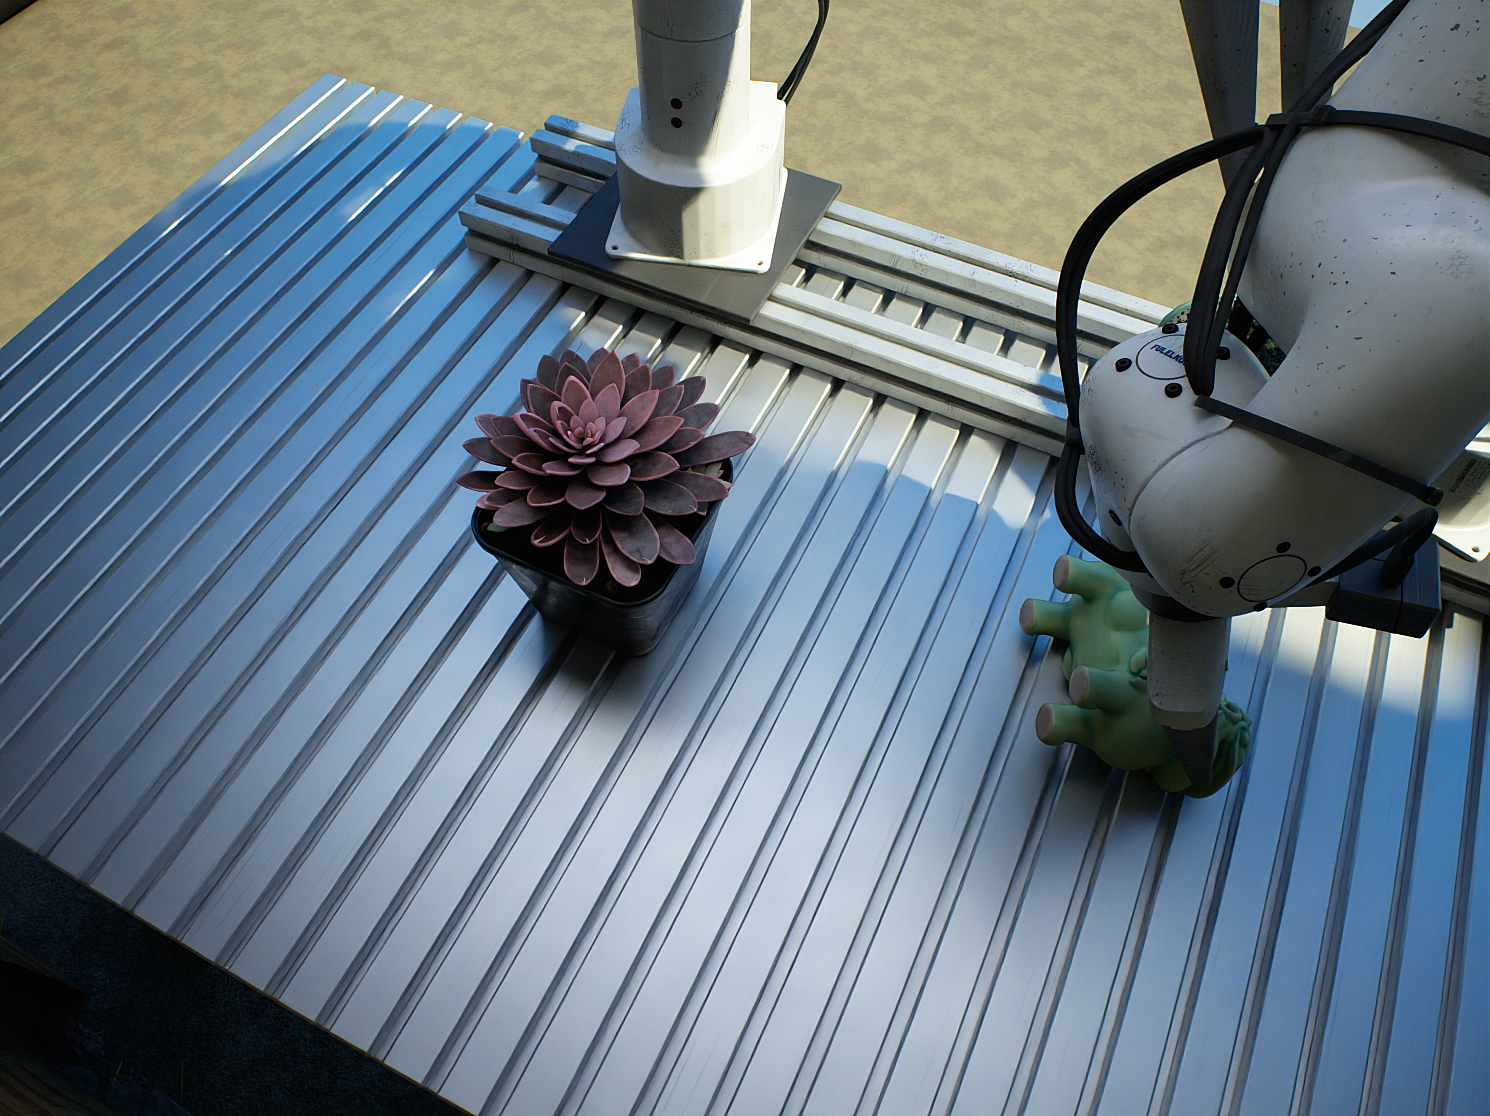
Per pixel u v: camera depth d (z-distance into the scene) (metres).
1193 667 0.480
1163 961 0.583
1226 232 0.387
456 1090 0.542
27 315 1.872
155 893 0.595
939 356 0.786
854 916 0.595
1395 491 0.359
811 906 0.610
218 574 0.722
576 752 0.647
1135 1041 0.560
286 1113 1.171
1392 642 0.697
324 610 0.699
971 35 2.402
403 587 0.710
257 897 0.595
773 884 0.605
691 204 0.769
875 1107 0.547
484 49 2.344
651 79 0.720
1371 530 0.375
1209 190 2.108
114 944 1.268
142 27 2.396
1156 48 2.391
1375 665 0.701
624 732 0.655
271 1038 1.214
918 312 0.860
